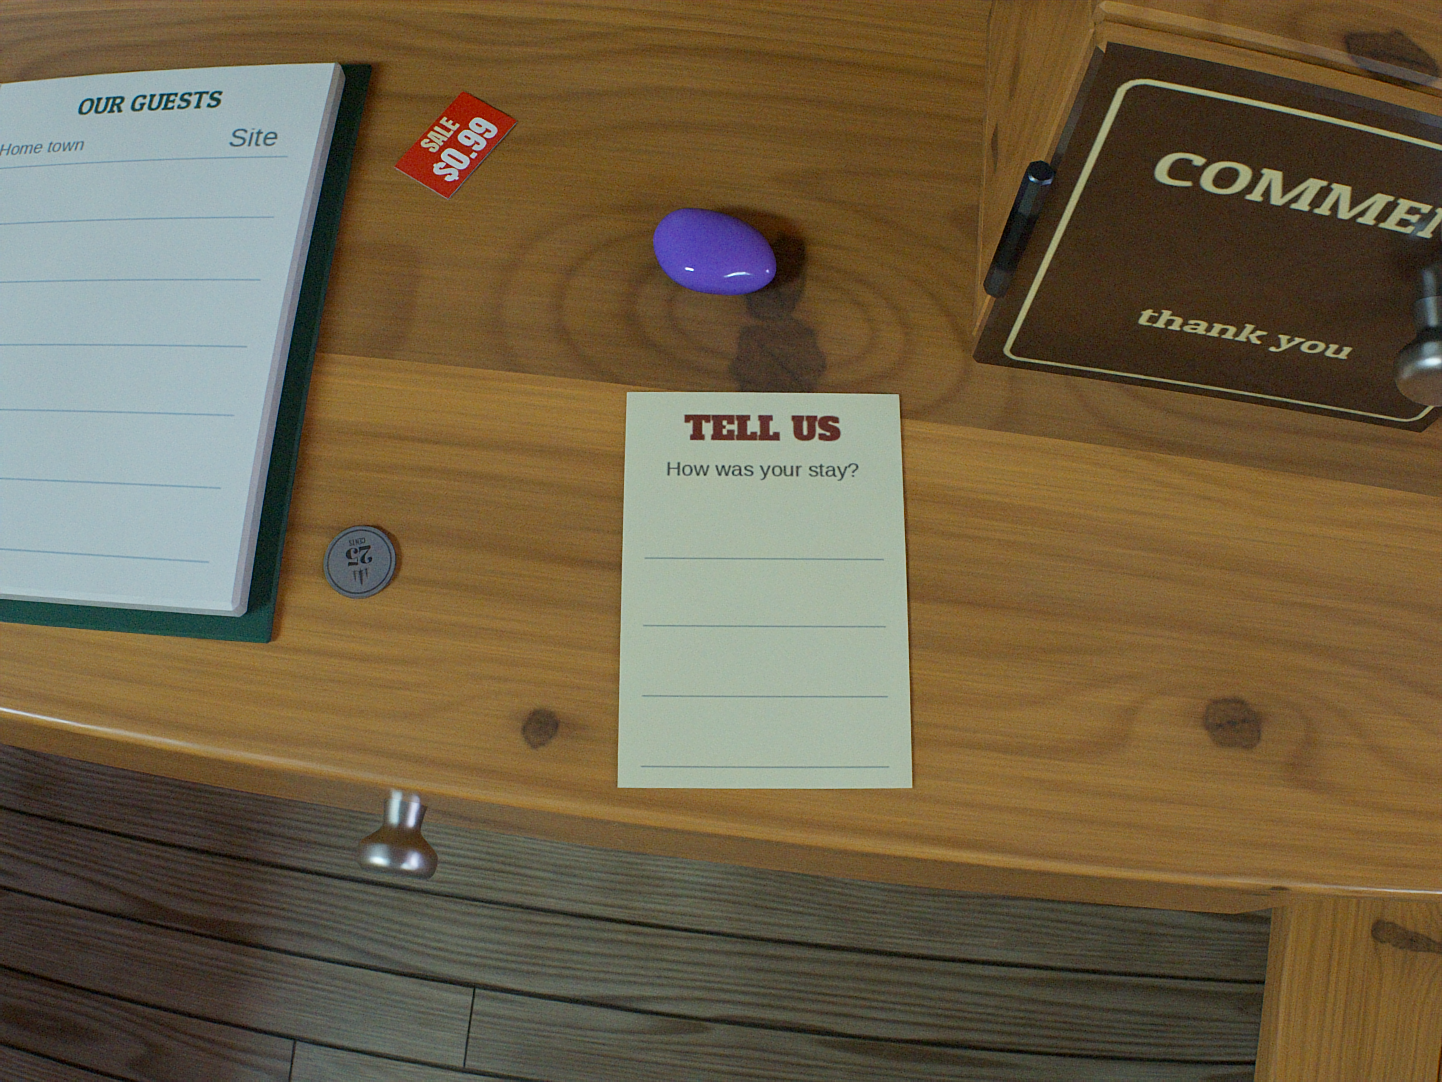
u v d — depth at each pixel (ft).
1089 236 1.231
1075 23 1.066
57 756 4.402
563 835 1.766
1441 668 1.433
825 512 1.475
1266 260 1.215
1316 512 1.484
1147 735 1.412
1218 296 1.294
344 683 1.423
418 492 1.483
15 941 4.214
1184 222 1.180
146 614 1.429
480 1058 4.149
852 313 1.547
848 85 1.637
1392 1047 2.757
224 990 4.193
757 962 4.245
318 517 1.475
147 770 1.841
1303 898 1.547
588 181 1.595
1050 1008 4.201
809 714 1.414
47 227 1.524
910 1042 4.173
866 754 1.402
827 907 4.295
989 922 4.281
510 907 4.288
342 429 1.504
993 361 1.507
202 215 1.525
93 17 1.681
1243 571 1.464
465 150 1.604
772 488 1.483
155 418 1.452
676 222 1.516
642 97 1.629
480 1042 4.164
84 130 1.564
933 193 1.593
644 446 1.495
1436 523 1.482
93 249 1.514
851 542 1.466
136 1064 4.111
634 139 1.612
